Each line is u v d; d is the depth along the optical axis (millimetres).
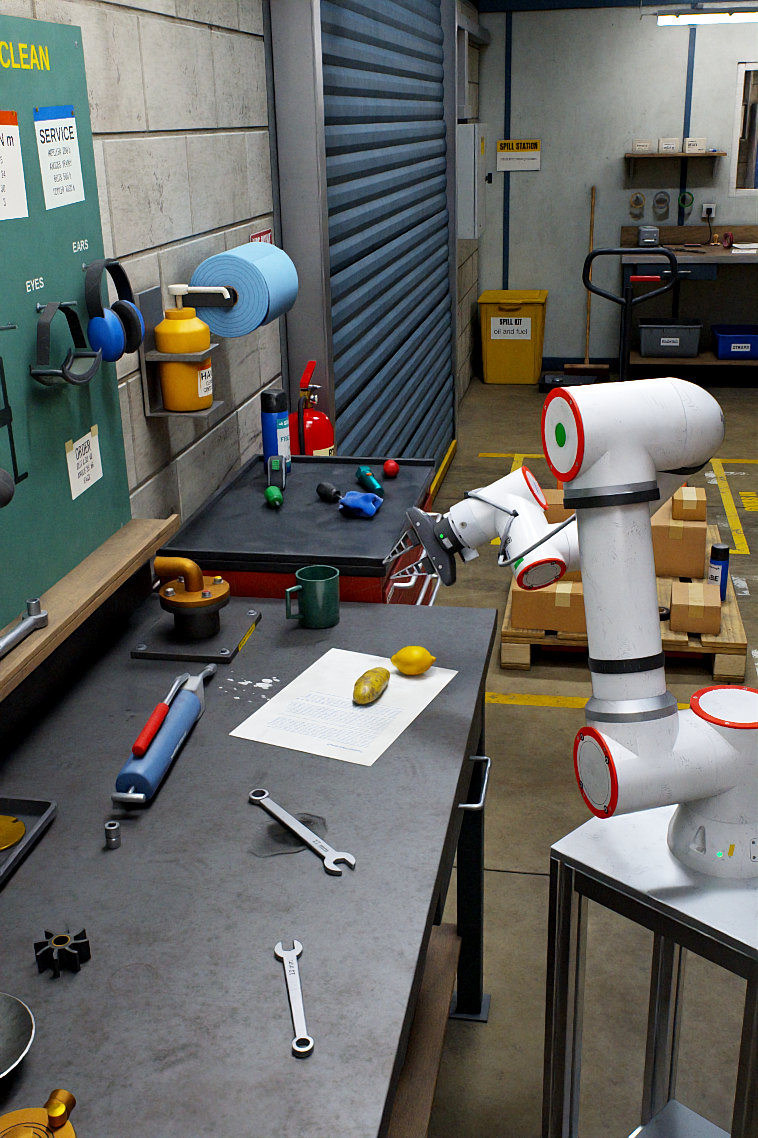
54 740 1785
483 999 2521
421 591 2577
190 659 2032
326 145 3520
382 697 1890
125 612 2204
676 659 4073
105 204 2138
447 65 6006
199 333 2314
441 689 1911
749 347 7844
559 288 8465
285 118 3200
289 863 1476
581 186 8197
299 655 2048
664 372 8537
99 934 1355
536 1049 2391
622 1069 2336
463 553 1988
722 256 7473
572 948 1636
